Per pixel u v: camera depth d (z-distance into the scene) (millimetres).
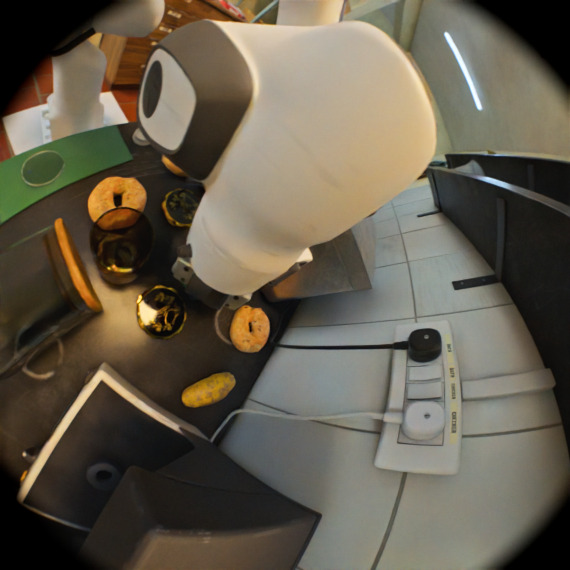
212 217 92
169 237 248
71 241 95
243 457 215
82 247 133
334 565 53
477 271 254
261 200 69
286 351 386
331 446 185
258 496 84
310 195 63
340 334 348
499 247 182
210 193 86
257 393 324
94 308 110
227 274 117
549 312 80
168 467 61
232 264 107
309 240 90
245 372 336
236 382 315
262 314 362
